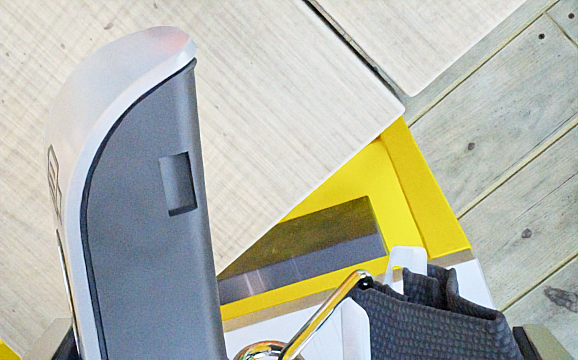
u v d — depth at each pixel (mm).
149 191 132
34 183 320
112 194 130
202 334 140
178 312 138
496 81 1042
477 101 1050
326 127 305
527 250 1086
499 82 1042
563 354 150
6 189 322
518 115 1049
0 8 306
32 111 314
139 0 301
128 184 131
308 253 775
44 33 307
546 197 1069
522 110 1047
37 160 318
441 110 1057
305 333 155
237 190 313
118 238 132
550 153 1056
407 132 795
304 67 301
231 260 320
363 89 300
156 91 128
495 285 1101
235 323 546
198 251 137
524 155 1059
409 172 692
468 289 519
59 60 309
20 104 314
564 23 1019
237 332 541
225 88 305
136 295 135
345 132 304
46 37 307
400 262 165
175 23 301
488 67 1039
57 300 330
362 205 837
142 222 133
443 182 1077
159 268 135
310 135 306
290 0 296
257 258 806
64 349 161
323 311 158
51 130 154
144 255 134
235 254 319
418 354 152
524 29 1027
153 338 138
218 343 143
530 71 1036
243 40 300
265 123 307
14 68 311
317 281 564
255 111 306
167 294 137
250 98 305
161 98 129
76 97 145
